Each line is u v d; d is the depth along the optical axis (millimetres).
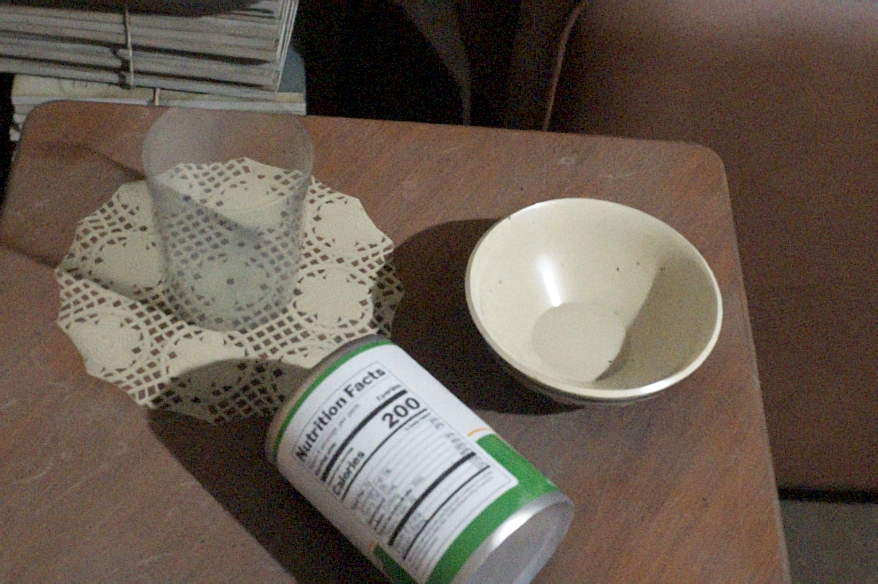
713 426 730
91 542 658
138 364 719
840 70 891
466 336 751
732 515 699
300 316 749
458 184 816
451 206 805
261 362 727
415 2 1728
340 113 1602
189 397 710
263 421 708
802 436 1177
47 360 717
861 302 1054
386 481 614
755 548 689
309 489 641
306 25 1148
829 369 1115
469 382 733
